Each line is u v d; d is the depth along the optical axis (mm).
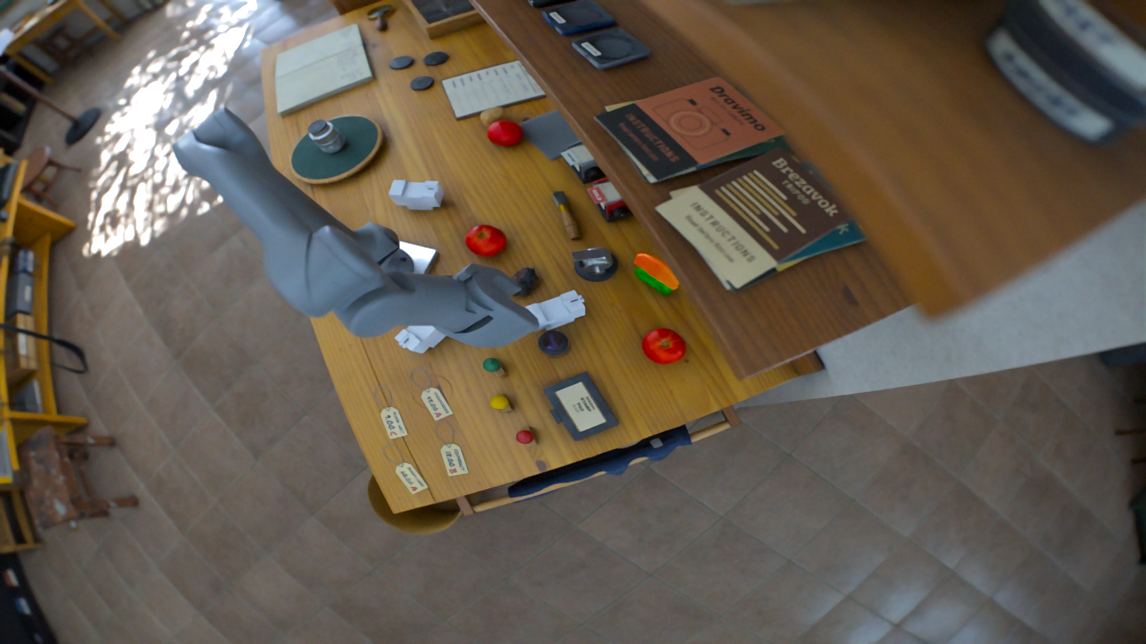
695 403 762
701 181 442
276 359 1662
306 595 1402
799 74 121
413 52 1034
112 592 1412
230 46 2290
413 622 1359
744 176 427
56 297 1881
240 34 2321
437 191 832
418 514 1354
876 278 403
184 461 1577
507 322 592
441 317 518
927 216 106
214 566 1446
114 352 1743
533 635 1324
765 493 1409
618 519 1428
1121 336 198
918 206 107
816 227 408
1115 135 100
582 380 771
